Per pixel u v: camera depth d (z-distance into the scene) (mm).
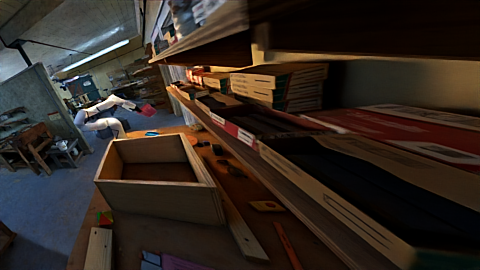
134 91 7193
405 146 169
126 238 573
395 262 122
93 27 3560
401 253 116
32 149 2507
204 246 472
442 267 107
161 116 3575
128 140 936
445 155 149
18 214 1964
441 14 80
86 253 570
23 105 3022
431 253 106
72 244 1339
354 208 138
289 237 428
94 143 3381
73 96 8701
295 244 411
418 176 140
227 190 618
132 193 595
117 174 881
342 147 191
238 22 83
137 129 3316
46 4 1824
